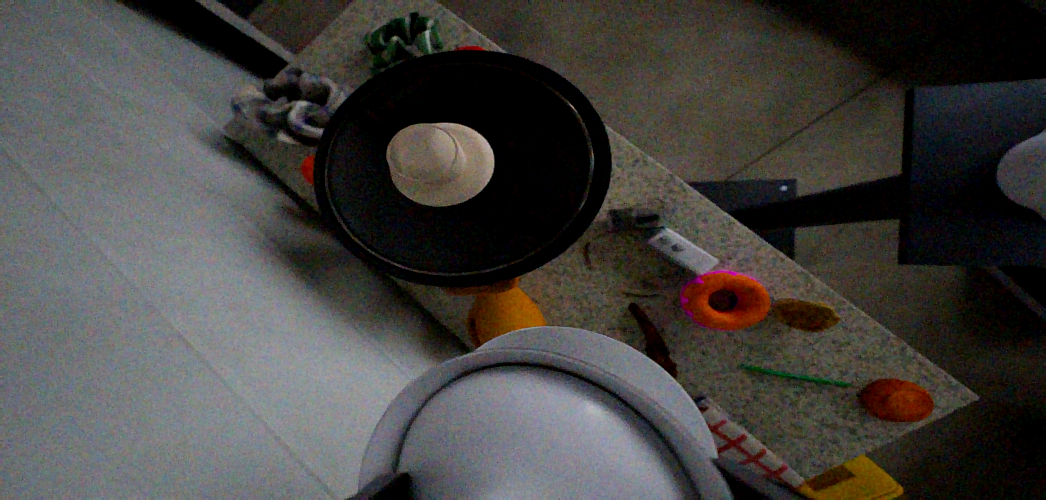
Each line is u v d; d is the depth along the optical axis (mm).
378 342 366
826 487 687
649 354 401
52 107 331
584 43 1271
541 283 441
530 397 78
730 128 1185
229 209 390
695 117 1205
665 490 65
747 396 398
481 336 371
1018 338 1049
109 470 154
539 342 134
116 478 153
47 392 161
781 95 1153
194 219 334
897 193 534
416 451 81
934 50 1070
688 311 382
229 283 295
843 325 378
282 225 437
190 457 177
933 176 415
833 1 1117
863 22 1103
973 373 1073
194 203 354
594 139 264
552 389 79
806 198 752
